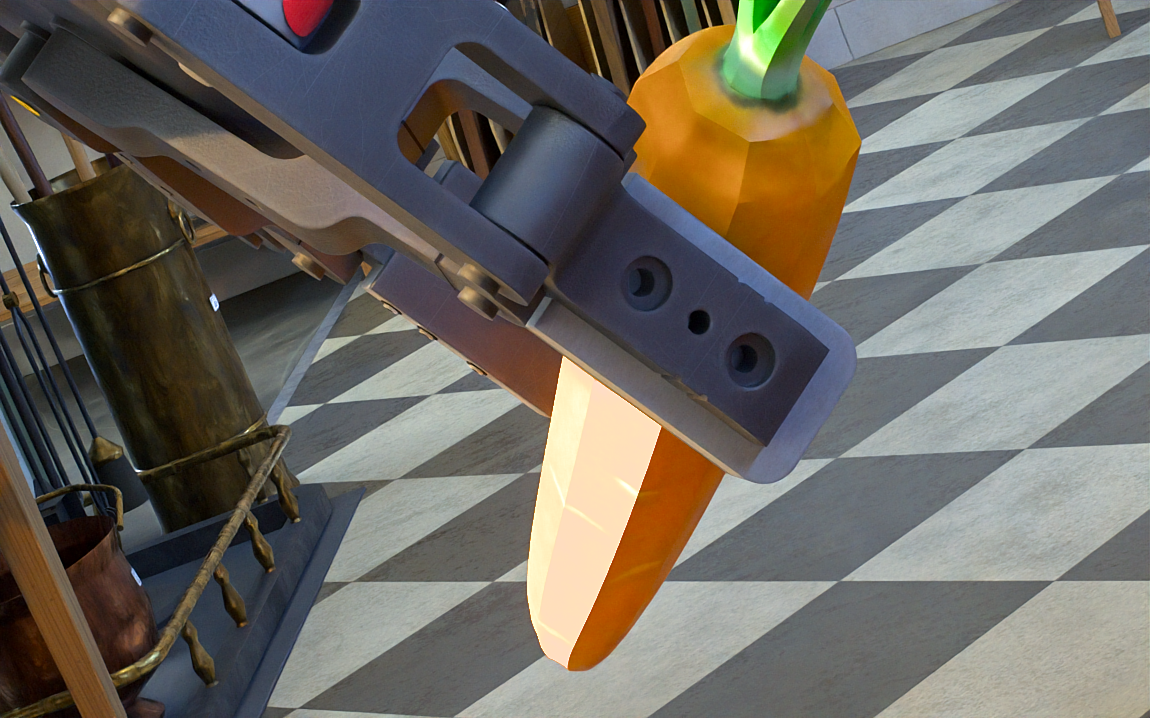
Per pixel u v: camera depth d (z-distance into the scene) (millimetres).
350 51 334
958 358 3822
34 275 6082
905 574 3151
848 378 383
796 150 378
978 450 3443
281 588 3913
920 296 4178
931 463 3465
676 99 380
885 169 5032
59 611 3135
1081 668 2738
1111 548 2991
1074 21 5600
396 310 447
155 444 4404
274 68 332
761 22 370
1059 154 4651
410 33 336
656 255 367
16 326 4073
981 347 3829
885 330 4082
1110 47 5255
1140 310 3712
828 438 3714
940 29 6060
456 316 448
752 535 3471
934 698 2806
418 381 4894
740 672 3067
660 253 367
